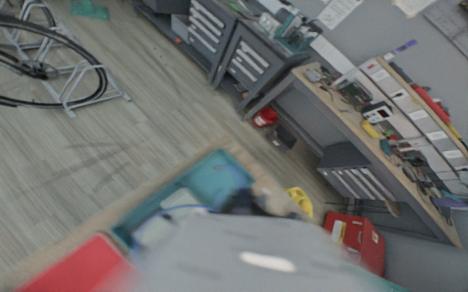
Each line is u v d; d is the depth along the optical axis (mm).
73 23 1302
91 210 787
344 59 1091
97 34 1365
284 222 75
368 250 1057
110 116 1069
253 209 103
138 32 1631
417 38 790
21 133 794
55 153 829
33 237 640
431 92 899
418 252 1004
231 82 1688
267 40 942
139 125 1135
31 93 904
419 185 953
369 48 977
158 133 1173
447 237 881
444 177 1105
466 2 573
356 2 861
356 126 903
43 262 168
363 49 1003
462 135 912
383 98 1082
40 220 678
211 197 301
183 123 1318
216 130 1444
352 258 1017
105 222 216
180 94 1462
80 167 854
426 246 1003
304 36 1024
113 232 196
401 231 1141
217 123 1493
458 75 767
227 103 1703
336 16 976
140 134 1106
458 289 732
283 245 55
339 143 1660
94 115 1023
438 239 941
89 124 982
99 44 1321
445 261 867
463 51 691
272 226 70
